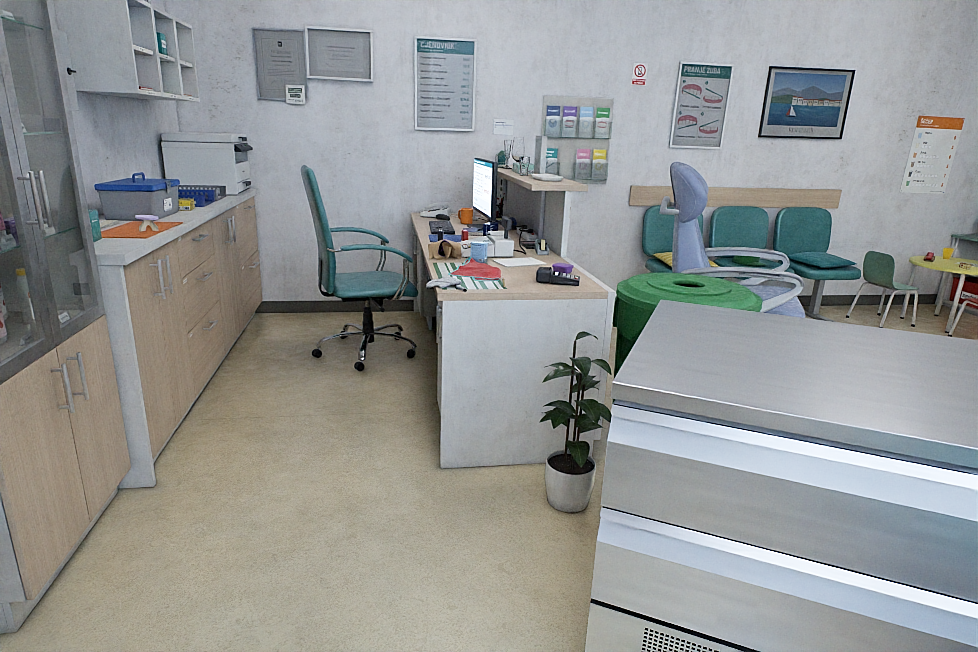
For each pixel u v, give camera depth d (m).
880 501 1.156
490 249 2.936
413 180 4.377
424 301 4.172
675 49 4.371
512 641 1.683
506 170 3.799
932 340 1.663
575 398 2.515
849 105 4.699
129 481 2.311
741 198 4.784
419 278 4.232
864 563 1.199
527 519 2.213
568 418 2.242
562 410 2.195
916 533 1.146
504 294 2.328
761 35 4.433
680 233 3.352
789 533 1.242
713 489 1.280
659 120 4.512
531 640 1.688
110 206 2.700
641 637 1.451
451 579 1.906
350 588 1.856
